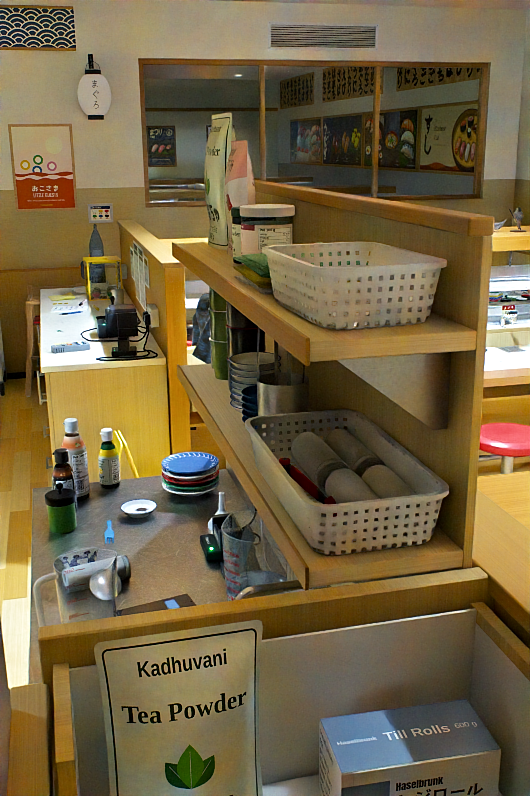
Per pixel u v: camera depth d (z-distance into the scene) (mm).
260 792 867
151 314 3929
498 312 4940
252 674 821
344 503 957
